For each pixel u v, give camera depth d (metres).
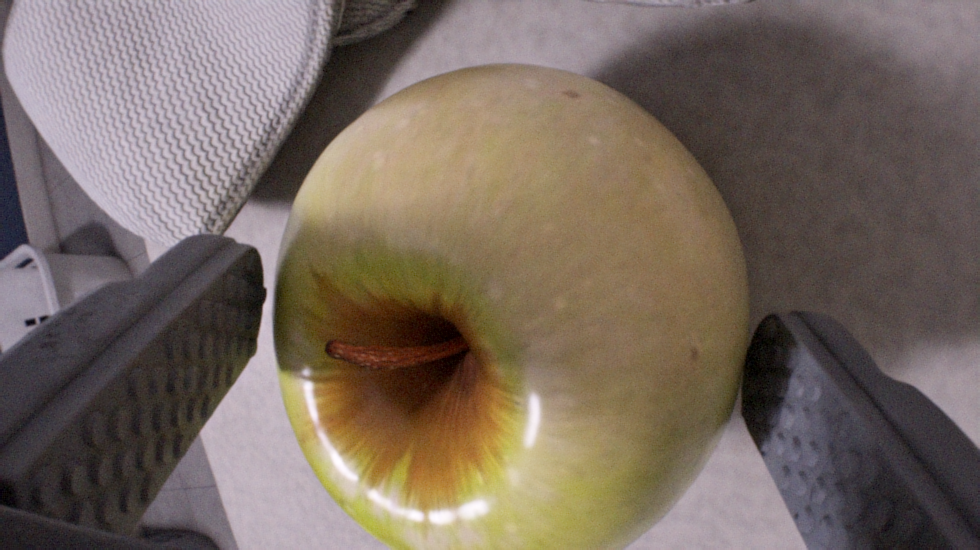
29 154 1.949
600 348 0.075
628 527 0.085
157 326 0.070
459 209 0.080
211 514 1.764
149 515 1.938
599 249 0.077
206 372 0.083
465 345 0.100
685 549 0.146
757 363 0.099
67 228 1.939
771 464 0.091
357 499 0.093
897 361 0.120
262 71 0.155
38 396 0.054
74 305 0.070
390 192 0.084
